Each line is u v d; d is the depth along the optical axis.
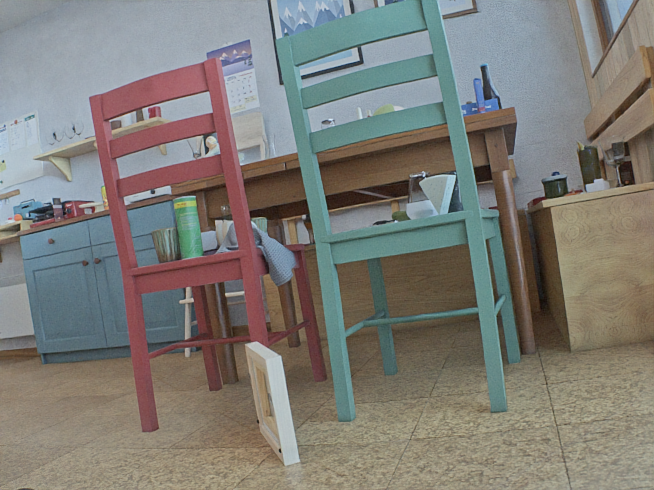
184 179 1.437
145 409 1.475
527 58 2.764
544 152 2.759
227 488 1.008
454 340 2.123
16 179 3.774
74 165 3.616
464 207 1.243
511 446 0.990
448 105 1.221
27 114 3.728
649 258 1.514
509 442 1.011
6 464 1.296
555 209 1.590
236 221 1.422
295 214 2.586
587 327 1.572
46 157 3.469
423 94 2.928
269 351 1.183
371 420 1.306
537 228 2.398
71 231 3.137
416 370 1.741
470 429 1.124
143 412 1.476
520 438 1.019
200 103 3.315
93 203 3.145
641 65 1.515
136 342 1.493
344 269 2.669
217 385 1.896
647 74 1.496
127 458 1.259
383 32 1.238
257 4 3.188
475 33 2.835
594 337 1.567
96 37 3.539
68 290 3.161
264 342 1.405
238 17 3.226
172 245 1.600
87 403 1.952
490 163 1.683
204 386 1.999
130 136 1.464
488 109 1.702
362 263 2.643
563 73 2.714
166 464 1.187
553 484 0.803
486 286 1.219
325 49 1.291
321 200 1.364
